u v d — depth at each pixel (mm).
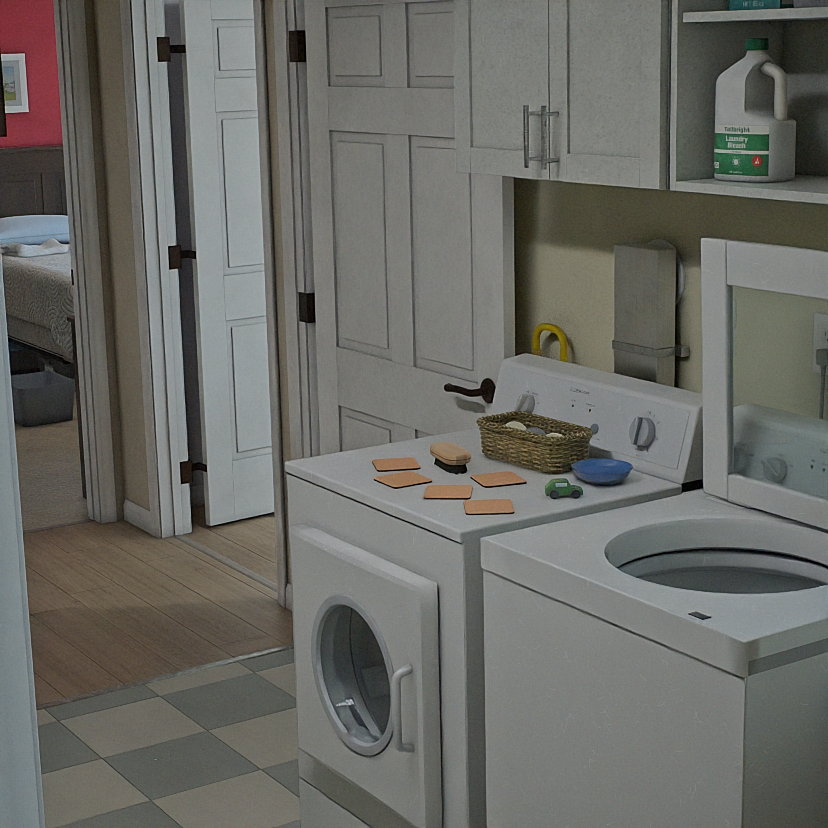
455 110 3796
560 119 3483
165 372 6223
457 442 3832
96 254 6337
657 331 3681
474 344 4212
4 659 991
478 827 3288
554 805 3010
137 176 6042
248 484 6516
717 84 3203
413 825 3358
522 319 4216
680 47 3194
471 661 3205
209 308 6277
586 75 3405
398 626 3295
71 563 6048
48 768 4324
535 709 3018
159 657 5094
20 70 10467
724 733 2594
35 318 9115
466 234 4163
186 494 6360
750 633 2554
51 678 4944
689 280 3678
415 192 4337
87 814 4059
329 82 4610
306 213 4847
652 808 2772
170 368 6223
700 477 3456
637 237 3803
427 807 3315
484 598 3107
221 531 6405
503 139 3672
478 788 3270
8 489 976
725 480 3254
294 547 3621
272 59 5107
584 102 3423
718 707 2598
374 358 4605
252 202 6323
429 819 3321
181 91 6430
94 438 6481
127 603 5598
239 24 6172
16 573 988
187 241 6553
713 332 3209
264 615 5450
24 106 10519
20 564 997
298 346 4963
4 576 982
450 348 4293
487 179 4052
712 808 2643
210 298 6273
